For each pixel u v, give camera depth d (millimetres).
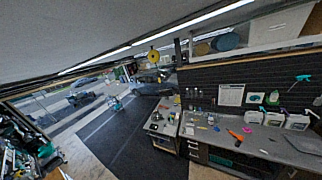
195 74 1475
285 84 1051
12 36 248
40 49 393
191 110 1854
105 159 2241
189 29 912
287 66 979
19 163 1600
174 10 362
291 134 1065
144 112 3709
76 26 285
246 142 1130
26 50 365
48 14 203
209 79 1412
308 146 953
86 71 4516
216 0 375
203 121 1586
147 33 616
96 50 723
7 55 364
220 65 1257
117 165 2037
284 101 1129
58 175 1296
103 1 209
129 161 2053
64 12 210
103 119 3997
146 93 4928
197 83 1531
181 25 511
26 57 447
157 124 1820
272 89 1125
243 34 986
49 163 2191
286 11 717
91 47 589
